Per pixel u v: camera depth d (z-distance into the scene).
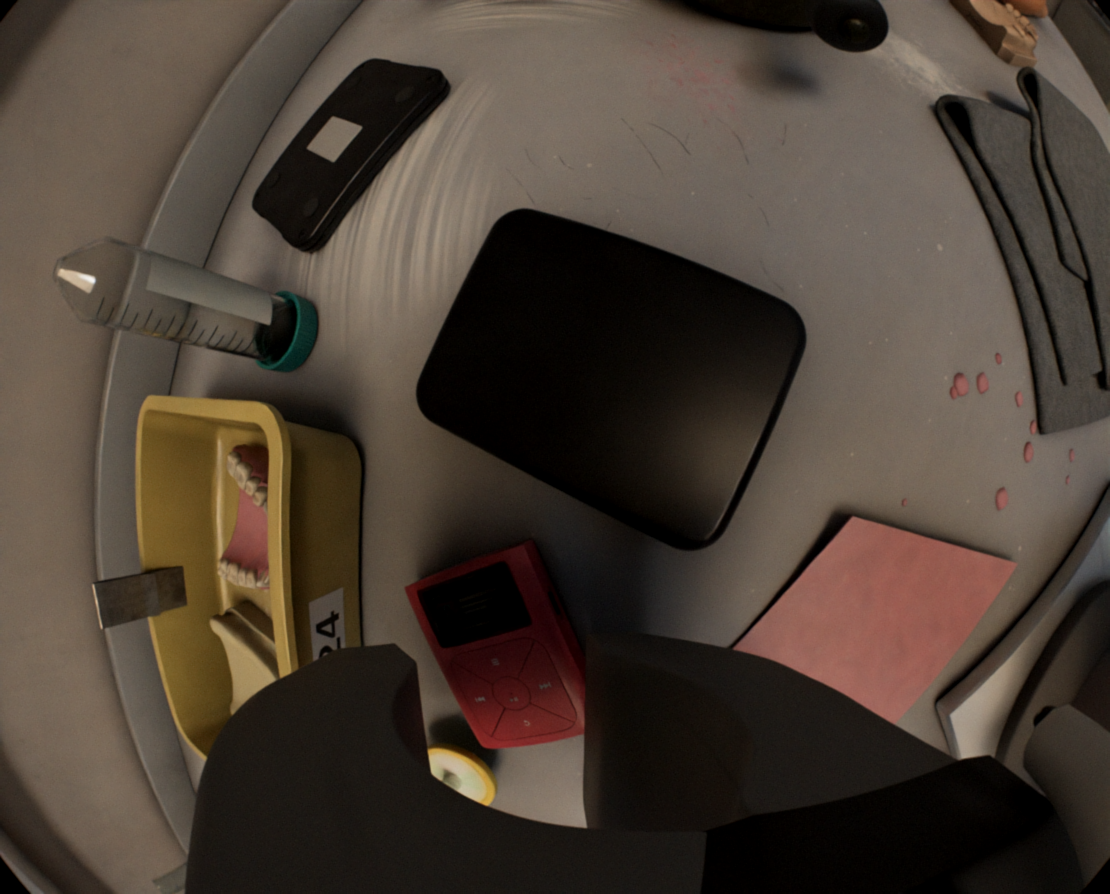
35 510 0.119
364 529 0.156
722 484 0.112
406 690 0.060
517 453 0.127
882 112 0.106
